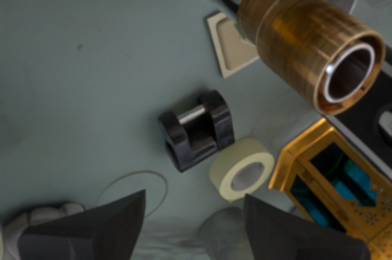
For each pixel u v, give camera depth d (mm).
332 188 334
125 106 242
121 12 200
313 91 58
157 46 225
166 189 318
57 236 127
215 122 254
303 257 129
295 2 62
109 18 199
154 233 353
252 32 70
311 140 364
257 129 326
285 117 335
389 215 302
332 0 155
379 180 321
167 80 245
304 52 58
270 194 415
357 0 283
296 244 130
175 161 266
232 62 253
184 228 373
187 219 365
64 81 210
